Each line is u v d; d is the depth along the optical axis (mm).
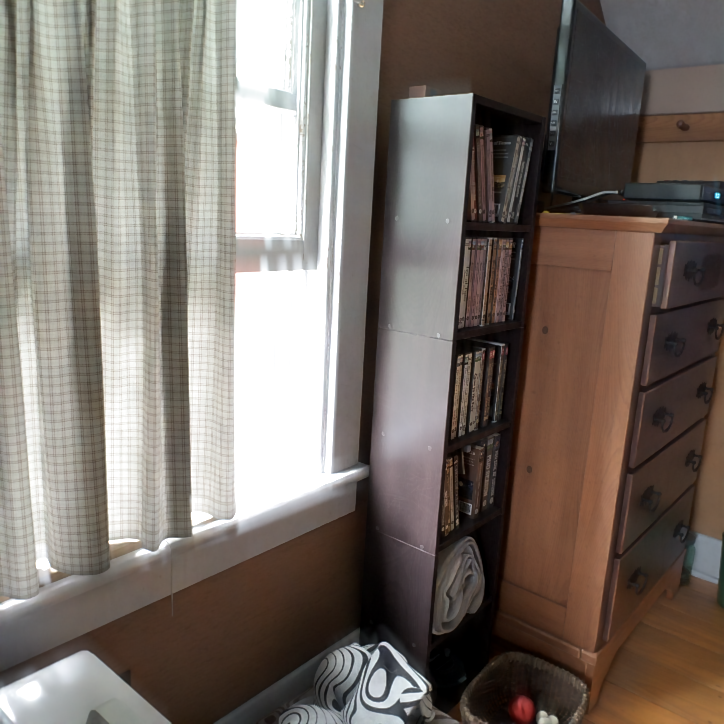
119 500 1088
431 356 1373
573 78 1600
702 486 2314
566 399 1595
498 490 1653
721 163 2150
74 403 944
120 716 774
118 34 899
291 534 1410
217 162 1085
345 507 1537
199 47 1014
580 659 1640
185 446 1087
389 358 1445
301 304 1441
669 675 1810
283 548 1425
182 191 993
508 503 1735
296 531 1420
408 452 1445
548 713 1646
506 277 1492
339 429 1470
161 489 1084
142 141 956
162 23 949
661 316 1497
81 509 971
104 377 1029
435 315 1353
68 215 895
